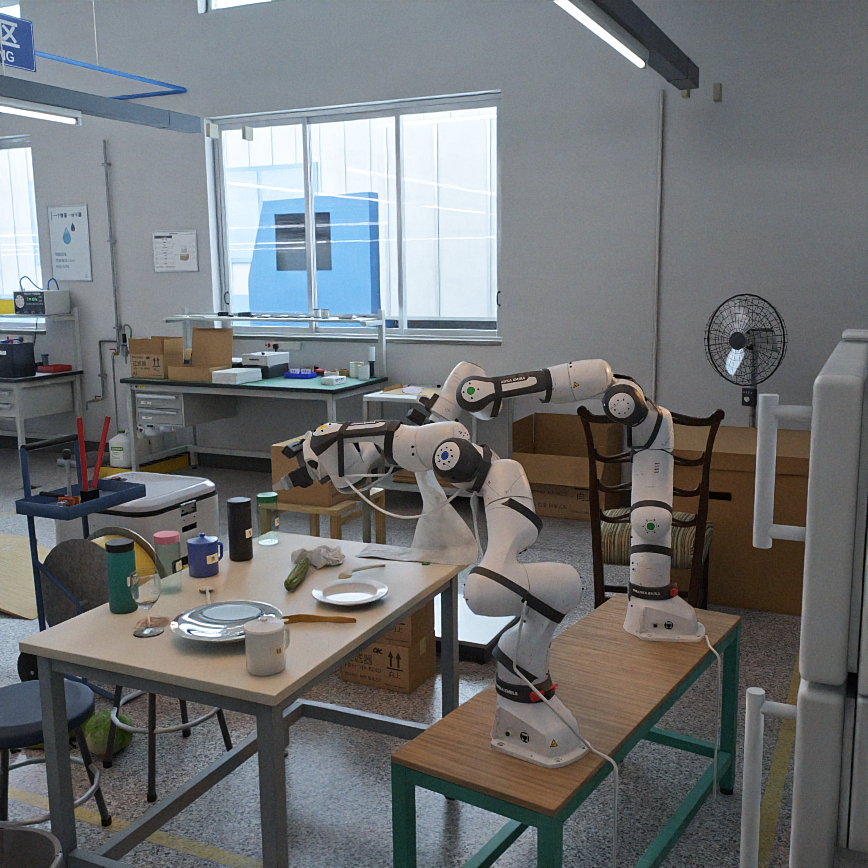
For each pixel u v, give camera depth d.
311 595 2.465
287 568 2.690
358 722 2.968
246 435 7.521
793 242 5.614
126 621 2.301
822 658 1.106
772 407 1.120
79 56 7.641
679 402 6.040
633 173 5.942
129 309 7.827
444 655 2.793
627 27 3.658
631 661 2.493
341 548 2.874
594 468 3.886
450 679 2.797
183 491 4.311
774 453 1.132
